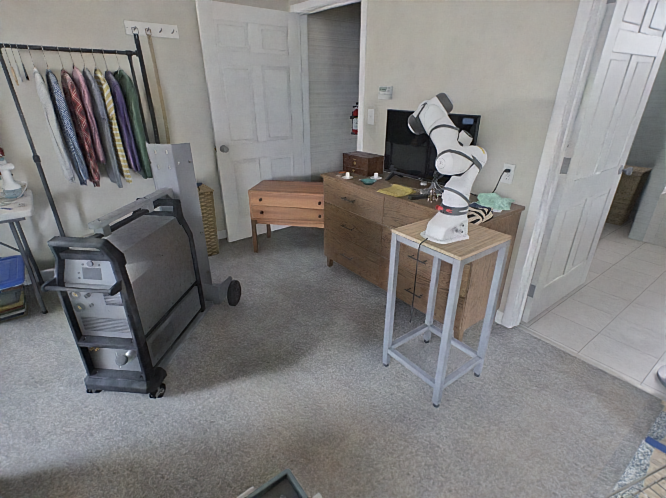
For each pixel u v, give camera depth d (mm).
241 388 1915
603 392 1911
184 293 2078
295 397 1862
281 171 3763
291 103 3581
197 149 3333
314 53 3718
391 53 2609
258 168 3591
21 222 2747
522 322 2462
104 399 1850
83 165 2437
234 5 2975
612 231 3998
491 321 1849
